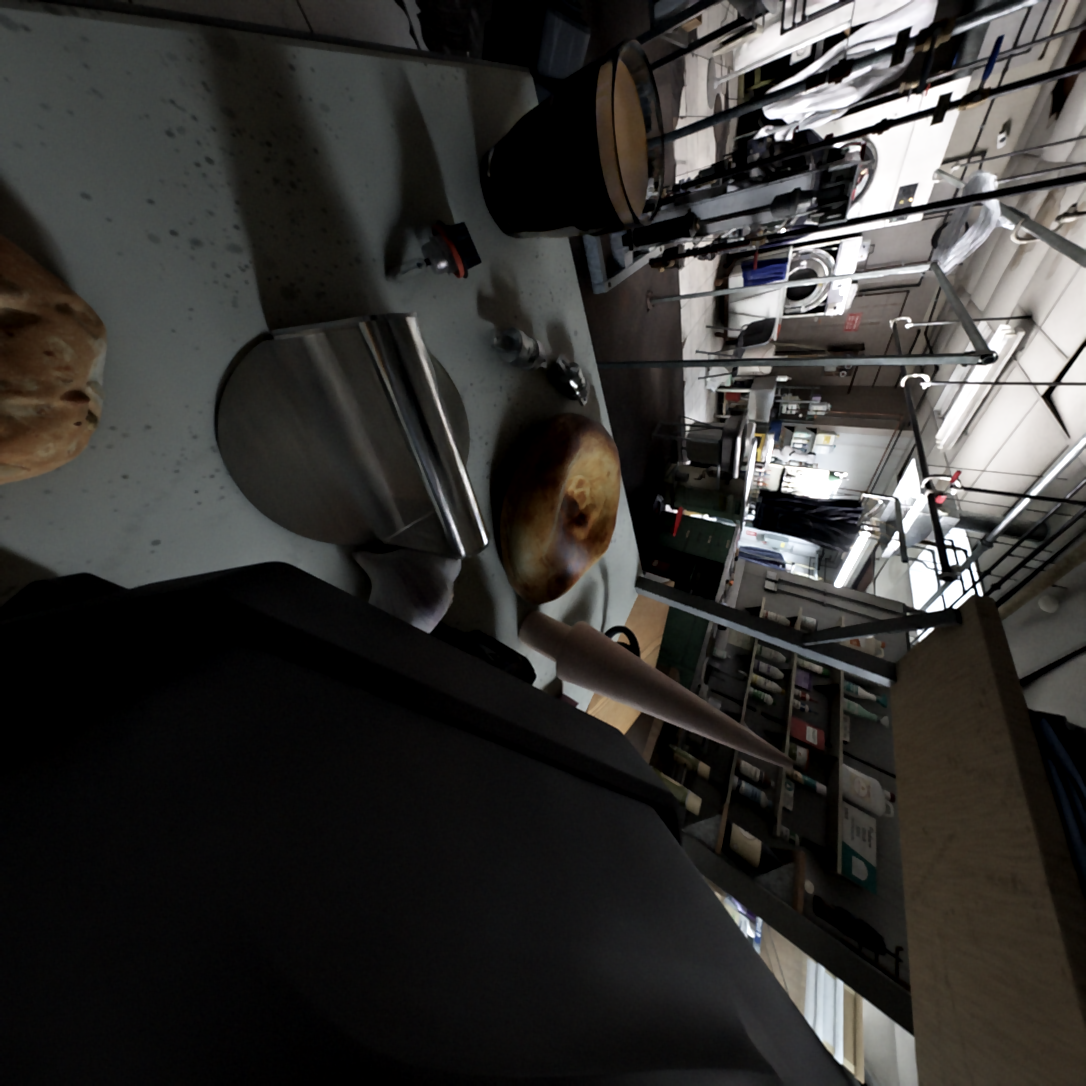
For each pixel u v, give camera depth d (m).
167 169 0.126
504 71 0.239
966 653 0.348
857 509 1.646
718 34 1.685
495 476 0.301
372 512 0.211
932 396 4.362
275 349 0.159
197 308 0.138
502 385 0.289
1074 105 2.693
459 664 0.062
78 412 0.106
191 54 0.126
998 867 0.261
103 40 0.111
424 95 0.196
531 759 0.052
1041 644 2.054
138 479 0.133
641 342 2.567
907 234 4.404
